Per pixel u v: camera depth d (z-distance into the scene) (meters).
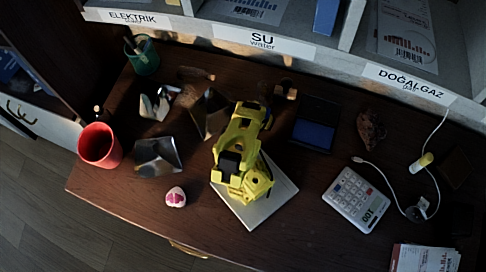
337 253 0.642
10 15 0.429
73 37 0.659
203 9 0.421
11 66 0.839
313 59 0.418
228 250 0.656
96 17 0.472
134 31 0.906
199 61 0.854
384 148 0.734
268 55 0.829
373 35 0.391
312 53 0.407
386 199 0.664
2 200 1.472
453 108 0.385
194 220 0.684
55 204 1.466
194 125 0.777
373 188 0.679
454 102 0.372
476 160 0.705
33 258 1.336
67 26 0.621
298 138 0.738
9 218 1.427
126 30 0.912
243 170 0.488
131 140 0.767
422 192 0.683
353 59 0.387
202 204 0.698
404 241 0.639
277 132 0.761
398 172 0.708
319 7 0.349
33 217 1.434
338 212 0.679
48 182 1.518
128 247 1.379
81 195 0.712
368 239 0.649
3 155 1.598
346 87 0.838
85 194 0.713
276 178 0.699
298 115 0.759
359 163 0.722
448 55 0.381
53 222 1.425
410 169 0.700
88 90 0.797
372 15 0.408
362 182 0.688
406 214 0.651
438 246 0.625
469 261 0.597
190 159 0.742
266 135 0.759
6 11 0.413
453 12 0.422
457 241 0.623
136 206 0.699
